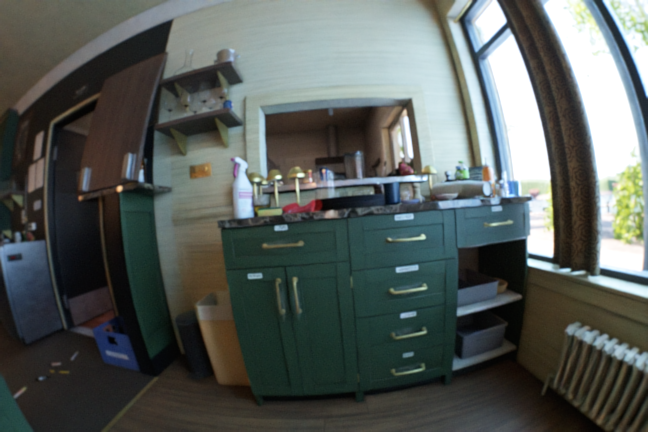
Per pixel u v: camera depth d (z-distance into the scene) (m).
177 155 1.362
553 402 0.618
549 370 0.750
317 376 0.953
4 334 0.721
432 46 1.409
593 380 0.462
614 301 0.477
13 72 0.693
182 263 1.385
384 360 0.958
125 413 0.696
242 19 1.350
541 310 0.889
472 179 1.297
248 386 1.120
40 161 1.282
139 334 1.067
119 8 1.009
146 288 1.207
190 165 1.369
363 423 0.835
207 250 1.387
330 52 1.386
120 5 0.985
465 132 1.430
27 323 0.888
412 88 1.396
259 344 0.939
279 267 0.928
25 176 1.269
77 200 1.705
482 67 1.273
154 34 1.316
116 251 1.049
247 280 0.925
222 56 1.181
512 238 0.965
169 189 1.345
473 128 1.372
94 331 1.060
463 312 1.000
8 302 0.734
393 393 1.015
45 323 1.112
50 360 0.816
